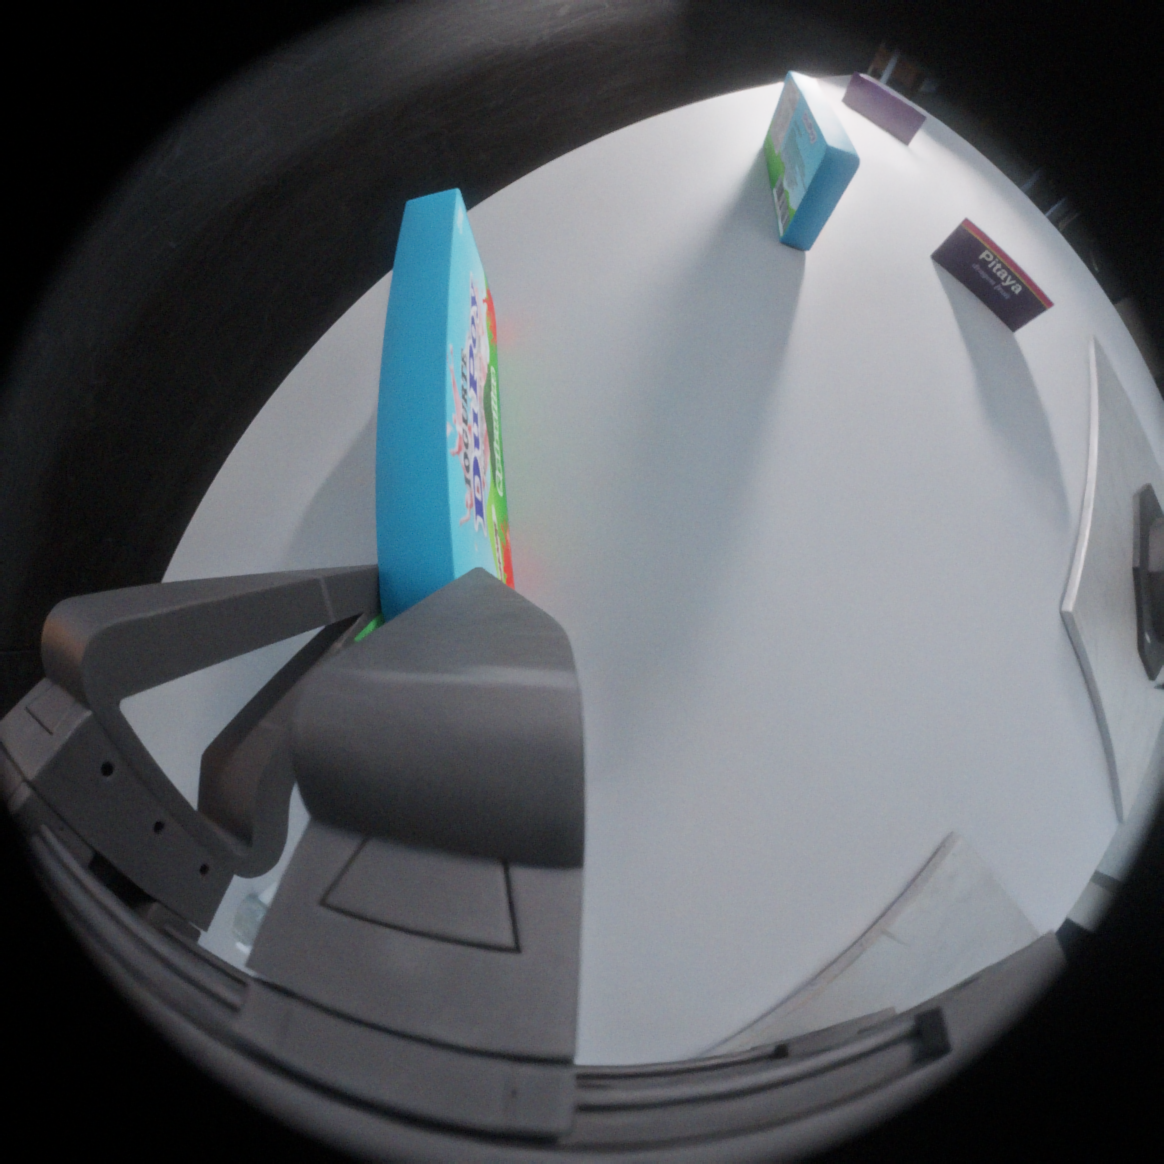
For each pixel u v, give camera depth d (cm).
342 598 7.4
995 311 16.7
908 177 18.0
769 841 15.5
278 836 5.2
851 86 16.1
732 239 17.3
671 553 16.3
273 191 15.6
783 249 17.2
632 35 17.9
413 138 20.0
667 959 15.1
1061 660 15.4
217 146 9.0
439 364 8.9
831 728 15.8
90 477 17.1
